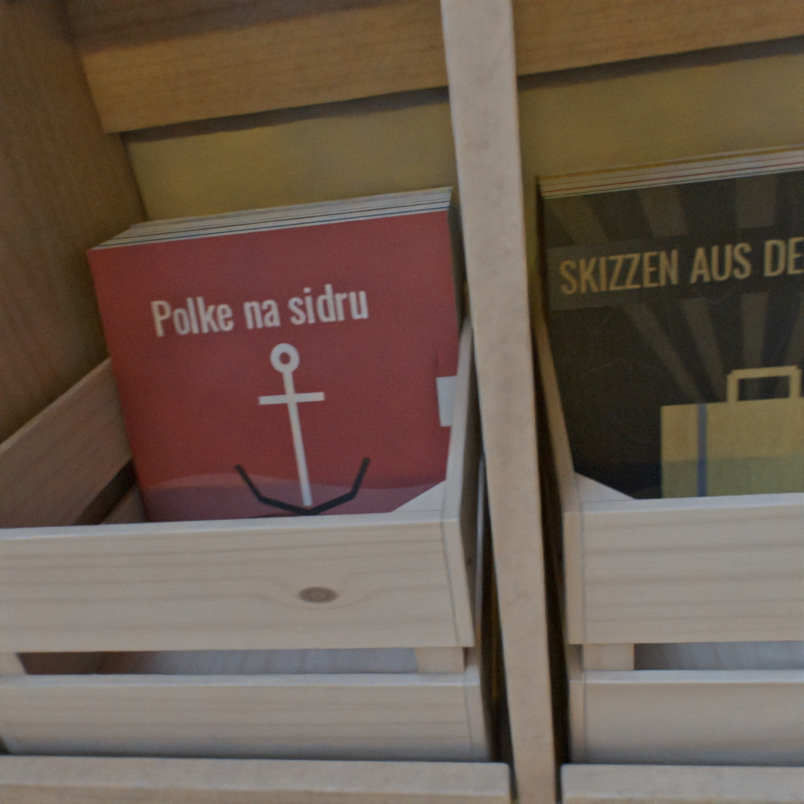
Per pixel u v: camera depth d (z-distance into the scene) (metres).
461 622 0.366
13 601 0.396
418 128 0.667
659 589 0.341
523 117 0.653
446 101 0.653
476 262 0.246
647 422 0.553
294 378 0.582
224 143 0.694
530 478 0.288
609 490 0.337
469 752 0.417
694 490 0.563
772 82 0.617
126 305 0.584
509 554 0.308
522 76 0.636
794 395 0.532
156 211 0.735
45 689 0.432
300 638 0.385
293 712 0.416
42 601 0.393
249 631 0.387
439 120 0.662
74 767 0.424
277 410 0.592
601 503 0.328
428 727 0.410
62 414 0.536
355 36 0.604
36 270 0.556
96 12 0.617
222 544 0.357
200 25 0.613
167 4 0.608
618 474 0.568
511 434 0.279
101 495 0.620
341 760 0.434
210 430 0.606
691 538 0.324
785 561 0.325
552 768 0.377
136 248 0.569
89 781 0.414
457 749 0.417
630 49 0.586
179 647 0.399
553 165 0.670
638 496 0.571
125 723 0.440
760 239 0.505
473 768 0.389
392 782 0.388
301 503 0.613
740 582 0.333
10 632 0.409
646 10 0.572
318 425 0.591
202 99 0.643
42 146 0.574
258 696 0.413
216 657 0.552
